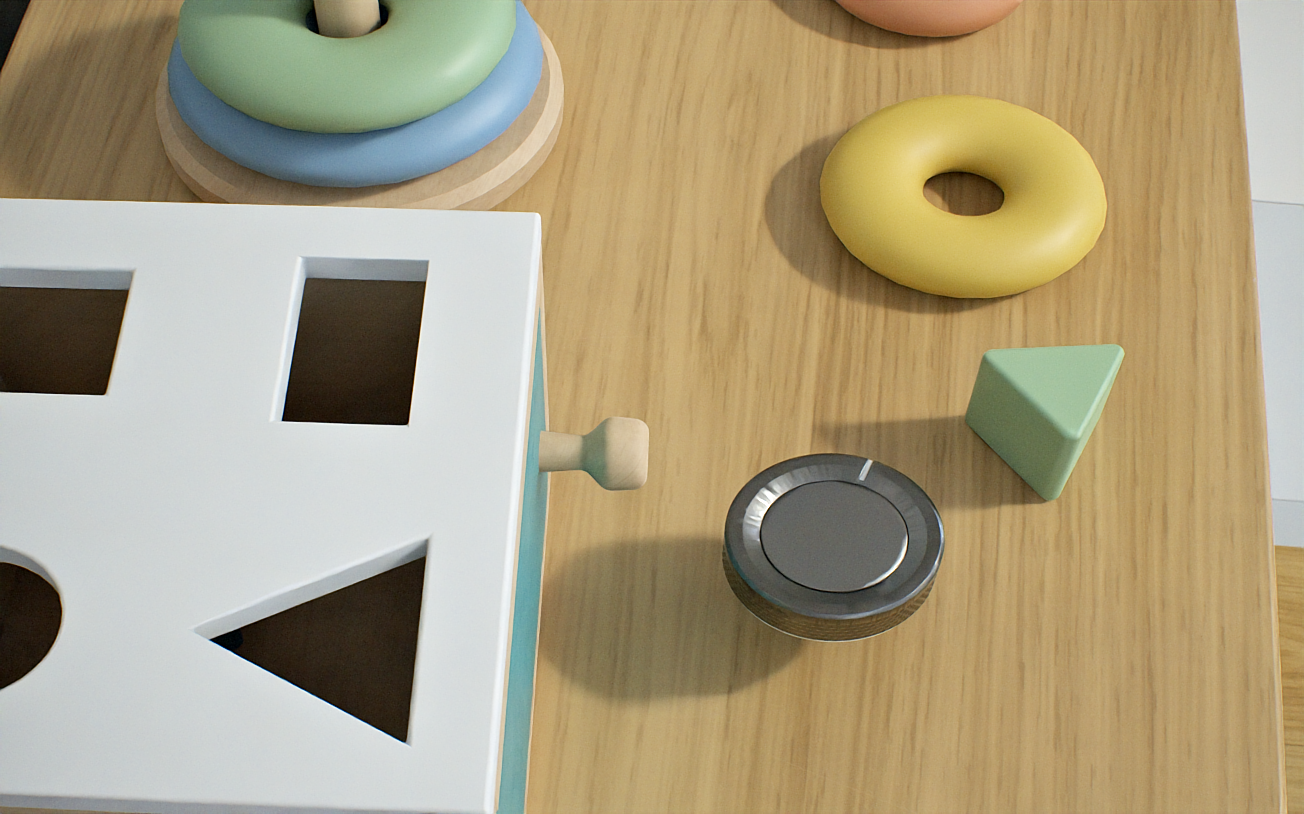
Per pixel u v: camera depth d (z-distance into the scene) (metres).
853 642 0.604
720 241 0.688
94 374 0.580
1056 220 0.668
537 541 0.573
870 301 0.675
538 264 0.523
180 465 0.479
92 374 0.580
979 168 0.693
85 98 0.721
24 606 0.597
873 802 0.575
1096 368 0.612
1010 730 0.588
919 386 0.656
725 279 0.679
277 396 0.491
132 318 0.502
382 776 0.435
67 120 0.715
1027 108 0.724
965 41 0.742
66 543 0.466
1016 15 0.750
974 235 0.663
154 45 0.736
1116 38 0.744
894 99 0.725
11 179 0.699
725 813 0.573
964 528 0.626
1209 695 0.595
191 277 0.510
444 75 0.651
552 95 0.701
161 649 0.451
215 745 0.439
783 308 0.672
